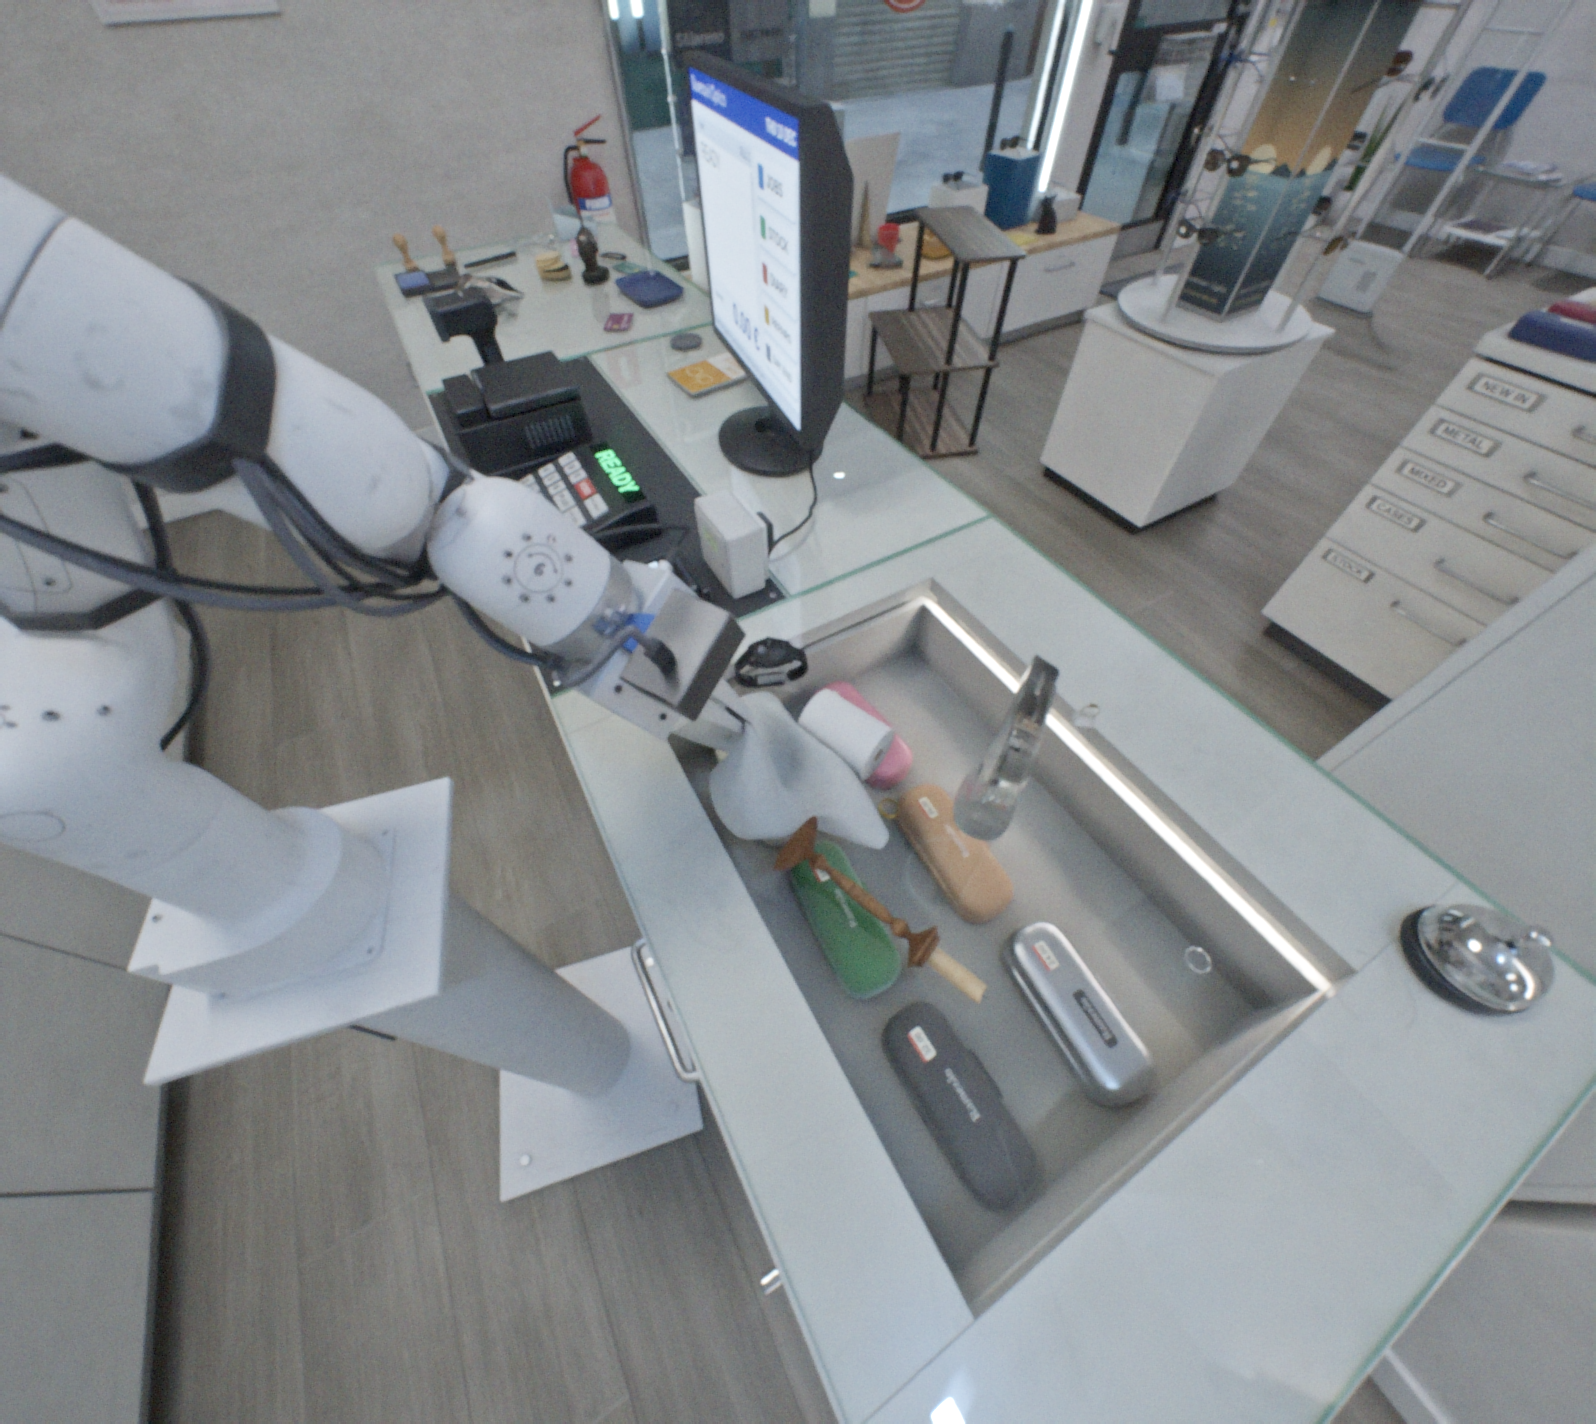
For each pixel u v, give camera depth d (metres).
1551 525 1.291
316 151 1.995
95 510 0.351
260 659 1.984
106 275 0.213
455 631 2.047
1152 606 2.063
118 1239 0.986
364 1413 0.972
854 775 0.567
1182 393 1.916
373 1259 1.085
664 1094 1.218
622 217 2.532
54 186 1.790
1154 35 3.172
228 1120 1.215
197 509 2.474
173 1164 1.173
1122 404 2.103
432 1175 1.156
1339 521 1.617
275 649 2.010
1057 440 2.395
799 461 0.939
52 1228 0.909
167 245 1.973
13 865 1.088
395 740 1.777
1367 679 1.709
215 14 1.720
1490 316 3.446
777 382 0.821
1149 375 1.983
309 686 1.909
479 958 0.681
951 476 2.560
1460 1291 0.783
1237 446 2.179
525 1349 1.013
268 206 2.024
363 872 0.520
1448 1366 0.849
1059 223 3.157
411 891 0.553
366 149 2.047
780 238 0.674
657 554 0.829
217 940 0.455
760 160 0.661
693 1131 1.181
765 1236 0.401
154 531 0.377
